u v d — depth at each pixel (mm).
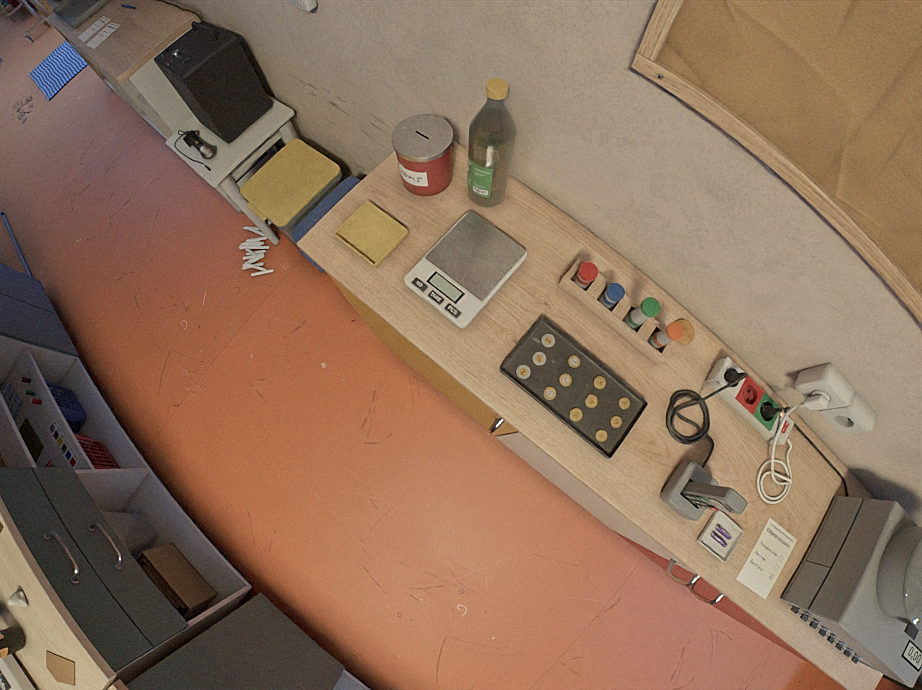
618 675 1363
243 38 1022
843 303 453
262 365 1644
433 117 705
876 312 414
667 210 603
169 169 1887
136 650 706
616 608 1435
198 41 925
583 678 1364
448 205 809
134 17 1032
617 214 704
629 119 508
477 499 1538
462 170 829
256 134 1238
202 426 1580
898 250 323
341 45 781
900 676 432
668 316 762
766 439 705
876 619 463
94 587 753
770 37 273
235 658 948
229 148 1227
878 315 414
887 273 348
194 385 1619
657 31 348
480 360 739
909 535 466
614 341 750
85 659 574
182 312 1695
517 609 1439
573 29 436
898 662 439
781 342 620
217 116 1092
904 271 332
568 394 724
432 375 1202
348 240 787
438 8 536
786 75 292
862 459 637
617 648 1393
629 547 1493
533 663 1383
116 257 1765
